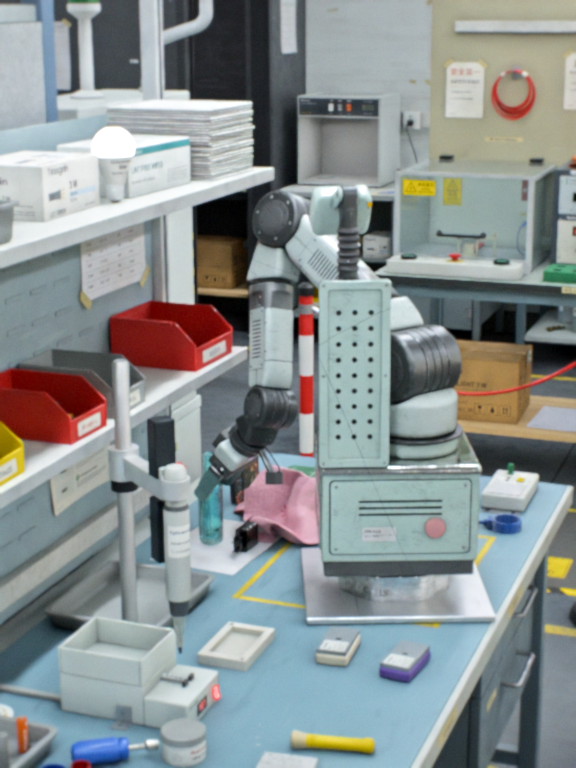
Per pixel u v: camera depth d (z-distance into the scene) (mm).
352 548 2296
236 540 2558
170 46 6280
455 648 2201
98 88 6453
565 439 5202
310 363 4265
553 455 5635
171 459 1944
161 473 1930
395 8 7487
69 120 2310
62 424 2047
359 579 2352
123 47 6360
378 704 2028
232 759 1883
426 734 1945
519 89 5465
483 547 2602
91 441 2077
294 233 2447
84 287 2402
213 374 2482
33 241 1767
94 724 1976
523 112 5452
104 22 6362
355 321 2199
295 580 2461
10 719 1930
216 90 7945
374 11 7529
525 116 5483
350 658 2157
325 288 2181
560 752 3422
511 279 4931
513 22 5386
